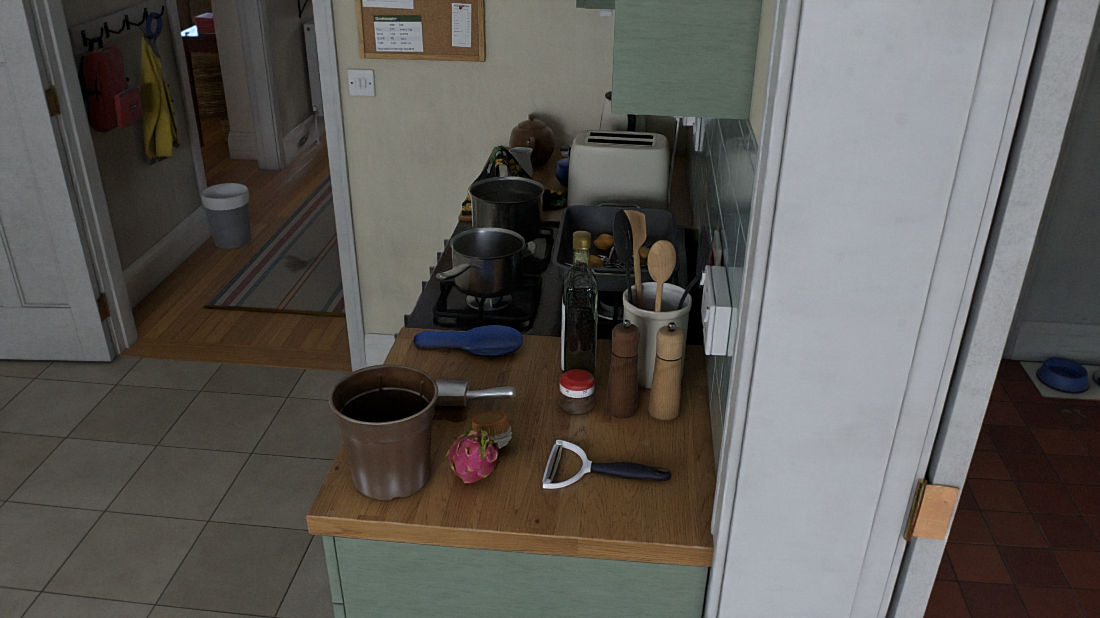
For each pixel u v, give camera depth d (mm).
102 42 3361
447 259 2141
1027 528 2629
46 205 3089
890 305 1031
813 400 1102
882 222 984
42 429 3013
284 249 4331
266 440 2982
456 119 2870
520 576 1335
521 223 2093
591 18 2678
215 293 3924
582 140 2323
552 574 1326
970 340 1063
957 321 1051
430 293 1983
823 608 1265
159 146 3792
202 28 5430
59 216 3108
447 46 2751
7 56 2839
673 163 2538
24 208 3108
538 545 1301
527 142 2650
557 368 1694
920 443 1130
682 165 2736
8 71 2867
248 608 2330
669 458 1454
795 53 919
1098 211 3195
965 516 2678
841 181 967
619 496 1369
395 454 1305
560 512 1335
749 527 1207
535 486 1388
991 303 1032
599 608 1350
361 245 3121
